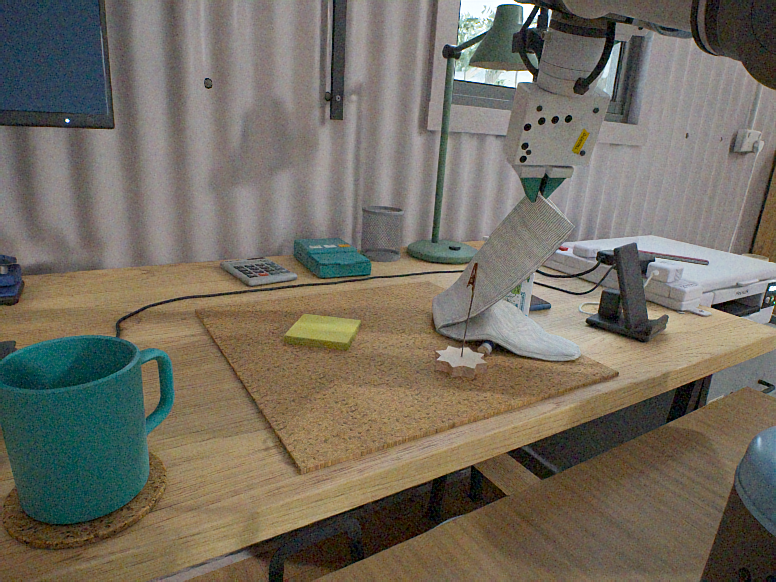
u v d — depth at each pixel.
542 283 0.927
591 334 0.697
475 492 1.428
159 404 0.387
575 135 0.551
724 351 0.669
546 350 0.603
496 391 0.516
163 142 0.868
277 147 0.958
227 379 0.512
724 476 0.522
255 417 0.450
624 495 0.486
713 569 0.221
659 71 1.499
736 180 1.910
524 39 0.574
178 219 0.913
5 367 0.307
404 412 0.467
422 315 0.714
